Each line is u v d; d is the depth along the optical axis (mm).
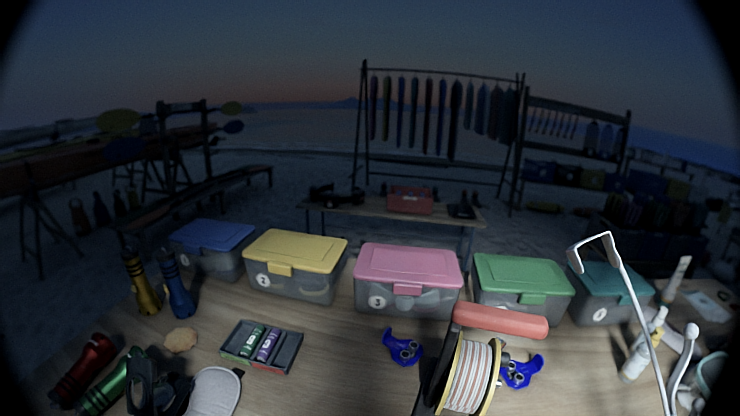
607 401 252
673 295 381
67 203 2862
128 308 419
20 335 754
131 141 1844
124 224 1722
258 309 485
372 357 395
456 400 241
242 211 2881
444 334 441
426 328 457
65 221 2271
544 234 2509
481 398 231
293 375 352
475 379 241
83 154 1639
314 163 5404
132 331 368
